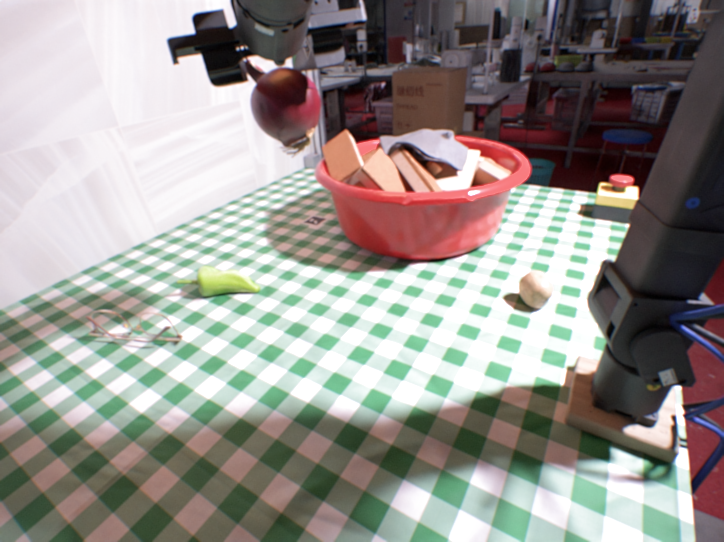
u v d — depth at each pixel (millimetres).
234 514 328
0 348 539
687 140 246
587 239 697
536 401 406
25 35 570
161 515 330
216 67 318
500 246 696
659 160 274
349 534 309
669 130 265
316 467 360
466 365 457
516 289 580
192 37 305
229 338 527
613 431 353
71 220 686
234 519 324
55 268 681
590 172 3289
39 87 601
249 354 497
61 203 666
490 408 403
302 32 291
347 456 368
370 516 320
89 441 399
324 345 503
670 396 378
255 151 1017
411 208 590
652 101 4442
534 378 433
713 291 1786
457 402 412
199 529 319
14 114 582
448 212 593
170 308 597
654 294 287
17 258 629
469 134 2389
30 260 646
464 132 2444
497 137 3309
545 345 476
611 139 2547
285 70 379
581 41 9176
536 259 650
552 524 304
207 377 467
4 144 581
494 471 345
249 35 289
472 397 417
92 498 346
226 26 322
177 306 600
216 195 944
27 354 524
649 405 343
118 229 761
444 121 2200
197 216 912
